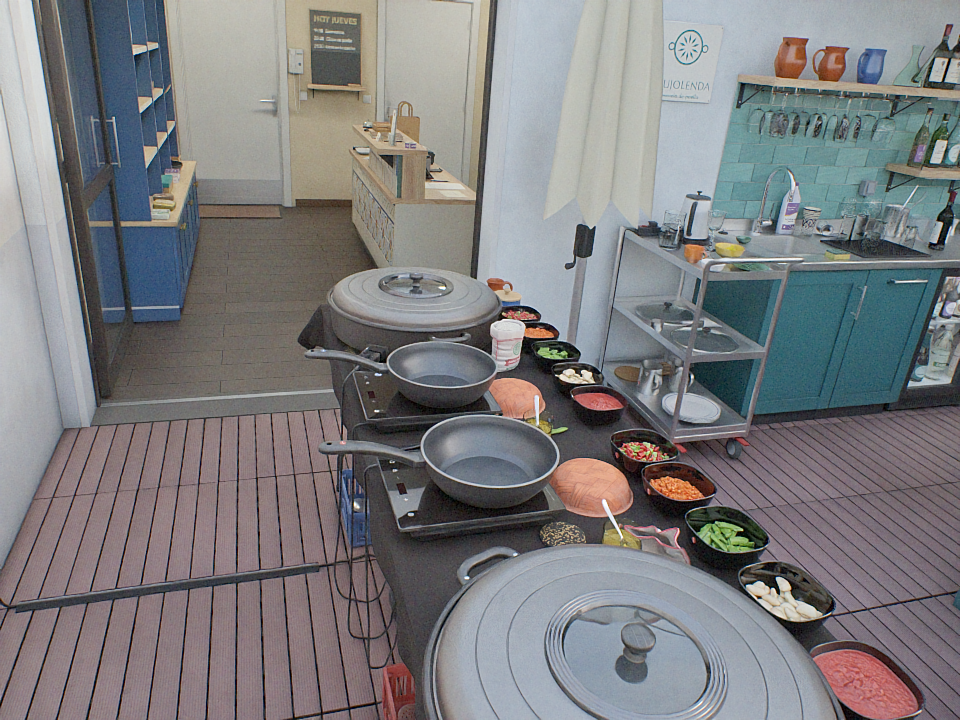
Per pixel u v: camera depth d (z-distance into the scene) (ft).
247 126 23.273
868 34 11.683
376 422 6.082
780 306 10.111
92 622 7.229
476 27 23.842
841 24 11.473
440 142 25.139
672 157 11.581
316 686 6.719
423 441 5.191
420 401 6.198
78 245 10.409
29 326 9.286
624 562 4.026
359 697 6.642
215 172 23.563
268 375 12.599
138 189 13.389
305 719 6.393
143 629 7.195
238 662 6.906
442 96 24.521
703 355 10.088
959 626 8.085
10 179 8.864
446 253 15.823
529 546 4.959
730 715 3.120
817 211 12.311
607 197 9.816
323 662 6.979
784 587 4.560
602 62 9.244
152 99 14.834
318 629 7.358
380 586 7.997
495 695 3.143
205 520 8.831
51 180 9.325
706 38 10.895
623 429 6.597
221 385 12.124
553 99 10.638
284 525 8.853
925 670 7.452
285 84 22.901
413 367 6.806
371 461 5.797
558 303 12.085
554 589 3.770
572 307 11.103
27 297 9.269
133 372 12.327
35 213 9.308
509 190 11.021
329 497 9.449
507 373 7.532
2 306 8.345
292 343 13.946
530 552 4.113
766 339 10.351
